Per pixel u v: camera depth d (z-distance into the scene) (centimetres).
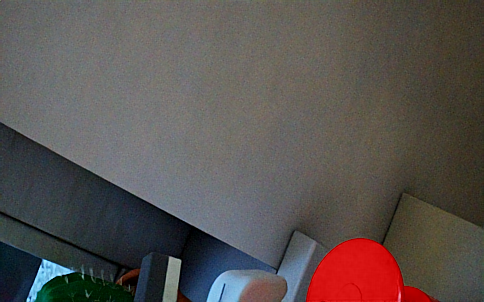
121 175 44.7
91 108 42.2
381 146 62.3
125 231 58.7
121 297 50.9
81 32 40.6
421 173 67.7
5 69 38.0
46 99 40.1
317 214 58.4
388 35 59.6
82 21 40.5
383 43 59.4
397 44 60.7
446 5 64.5
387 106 61.6
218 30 47.3
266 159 53.0
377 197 63.6
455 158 71.5
